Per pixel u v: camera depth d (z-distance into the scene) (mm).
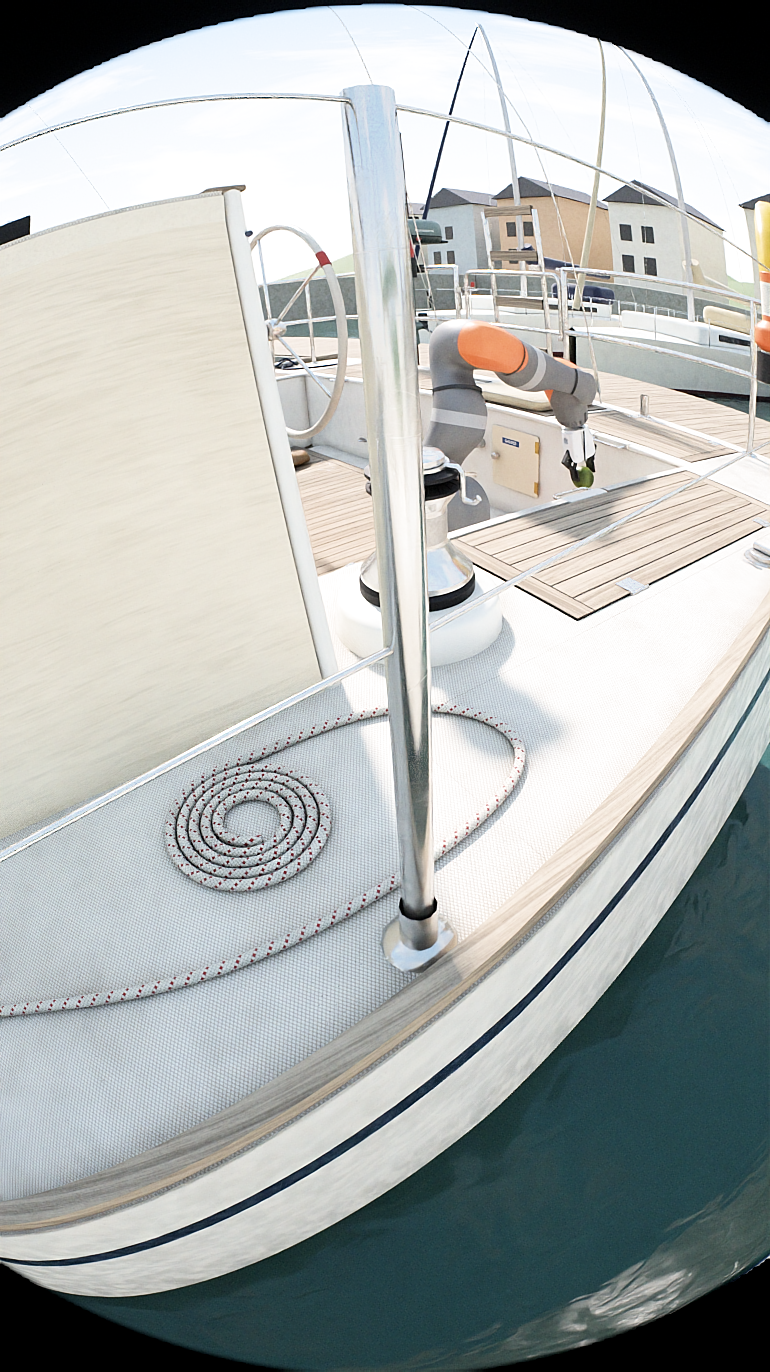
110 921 553
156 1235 374
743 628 829
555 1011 885
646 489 1407
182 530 663
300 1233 680
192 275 554
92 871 604
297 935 530
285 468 702
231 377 629
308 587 770
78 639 634
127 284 519
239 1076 426
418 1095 579
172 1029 460
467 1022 534
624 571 1055
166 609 682
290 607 767
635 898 896
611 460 1852
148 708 705
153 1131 374
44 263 450
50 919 550
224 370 622
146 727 711
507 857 599
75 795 682
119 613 652
